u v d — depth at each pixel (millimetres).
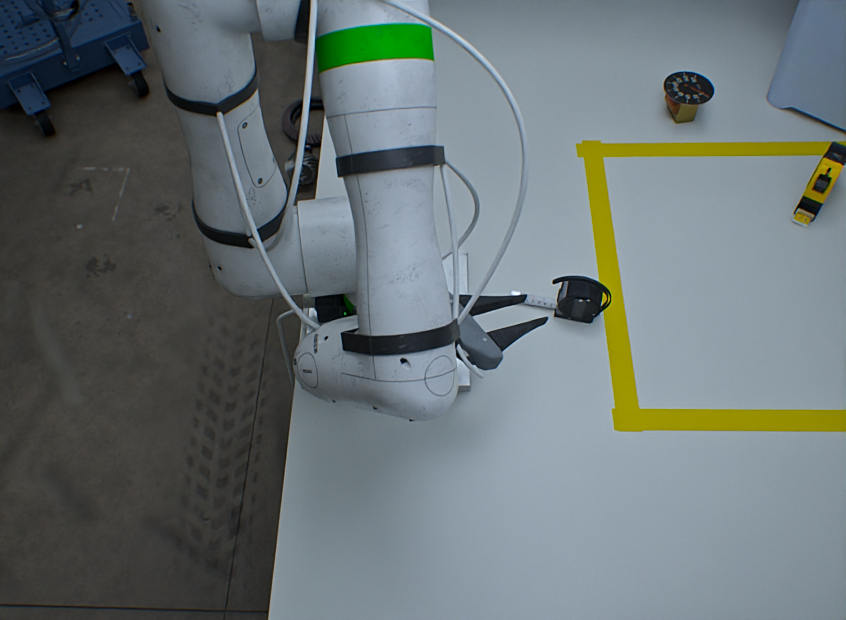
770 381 1297
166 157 2708
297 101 2806
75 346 2301
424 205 890
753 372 1307
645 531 1164
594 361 1320
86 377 2245
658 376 1304
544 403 1279
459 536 1162
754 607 1105
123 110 2835
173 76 904
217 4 835
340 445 1242
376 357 901
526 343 1340
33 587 1929
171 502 2043
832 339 1340
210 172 1007
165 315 2357
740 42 1759
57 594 1920
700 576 1128
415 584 1125
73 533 2001
